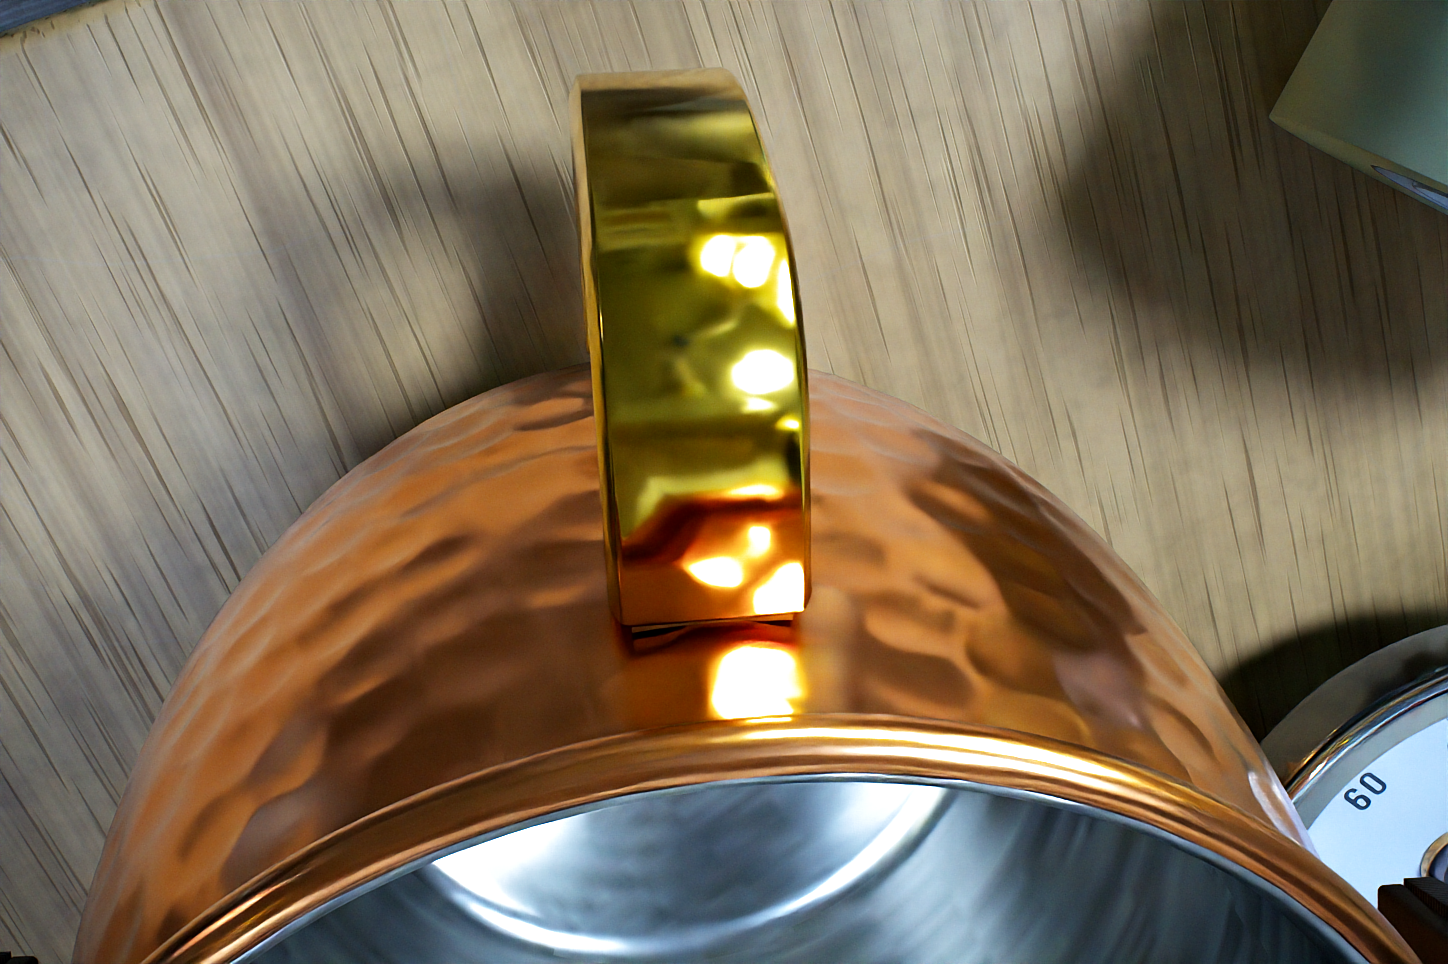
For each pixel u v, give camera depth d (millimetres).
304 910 75
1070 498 171
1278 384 168
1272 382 168
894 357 162
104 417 155
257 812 87
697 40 147
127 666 165
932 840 181
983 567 98
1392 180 146
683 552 84
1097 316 163
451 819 74
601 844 179
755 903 185
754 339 81
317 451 159
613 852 180
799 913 185
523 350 157
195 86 143
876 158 154
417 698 87
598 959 183
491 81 146
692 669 84
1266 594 179
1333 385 169
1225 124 157
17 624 162
